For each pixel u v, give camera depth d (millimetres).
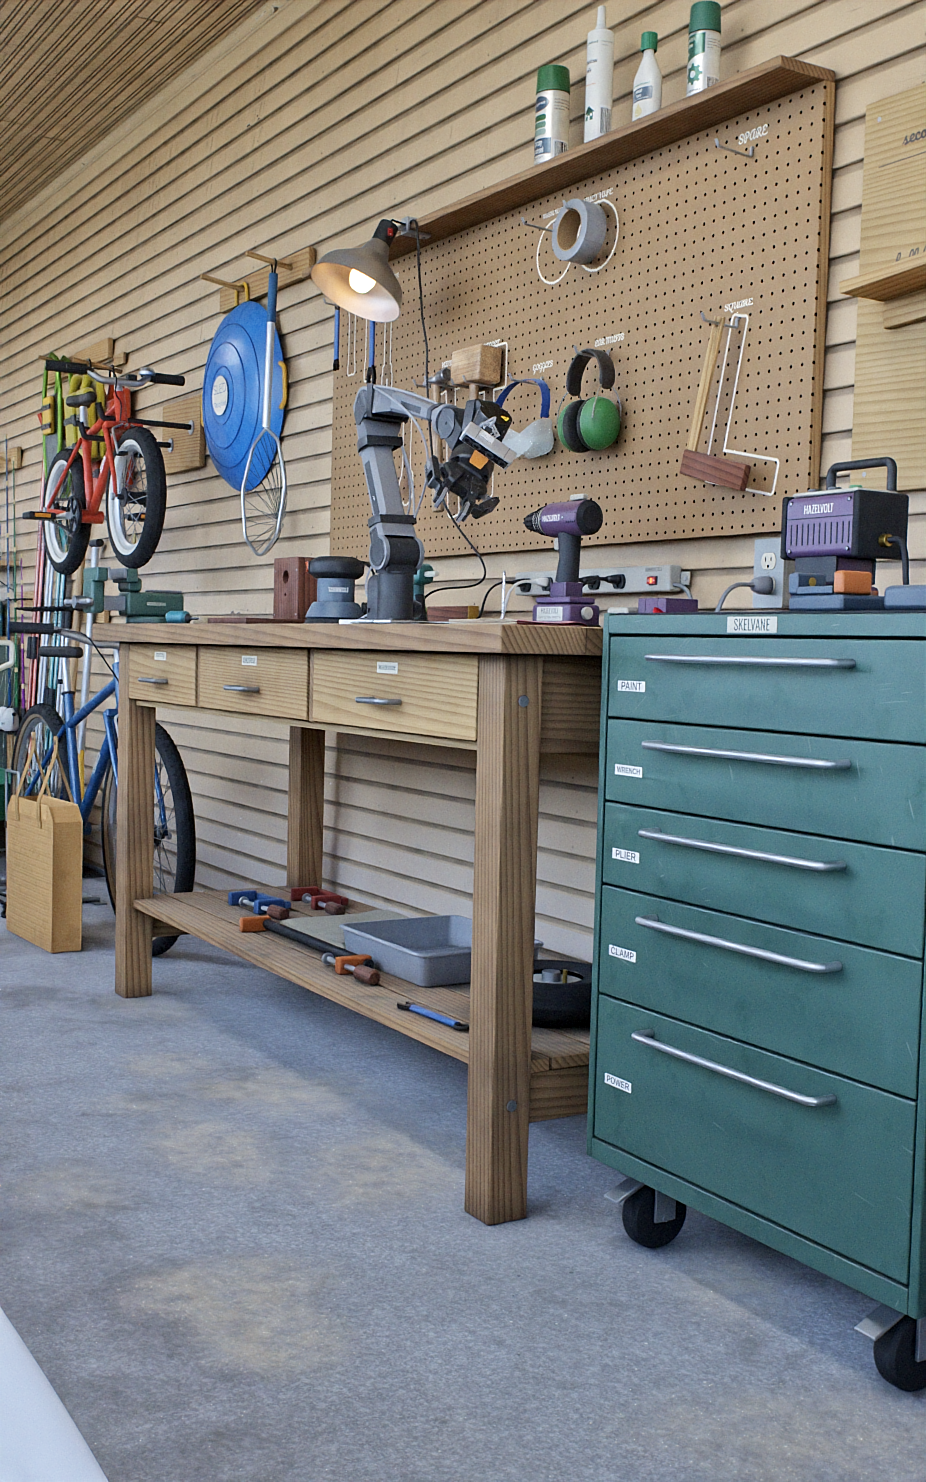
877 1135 1742
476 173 3341
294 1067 3088
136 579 3519
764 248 2523
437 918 3149
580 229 2847
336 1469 1588
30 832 4254
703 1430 1688
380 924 3079
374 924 3072
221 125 4553
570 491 2996
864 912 1756
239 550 4463
